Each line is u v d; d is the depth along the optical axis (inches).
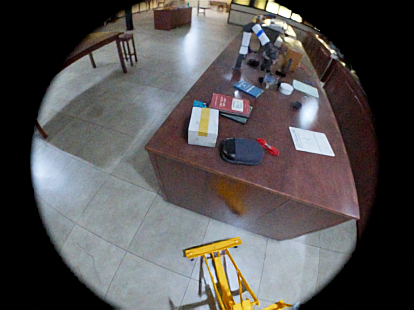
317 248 55.05
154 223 55.35
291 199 29.22
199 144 33.13
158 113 90.19
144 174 66.37
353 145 79.68
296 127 41.06
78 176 61.94
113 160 68.62
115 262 46.23
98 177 62.95
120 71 116.74
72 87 100.02
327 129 42.71
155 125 84.19
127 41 106.15
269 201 33.59
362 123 74.87
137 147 74.29
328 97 121.09
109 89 100.65
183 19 214.39
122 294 40.93
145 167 68.41
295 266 50.87
